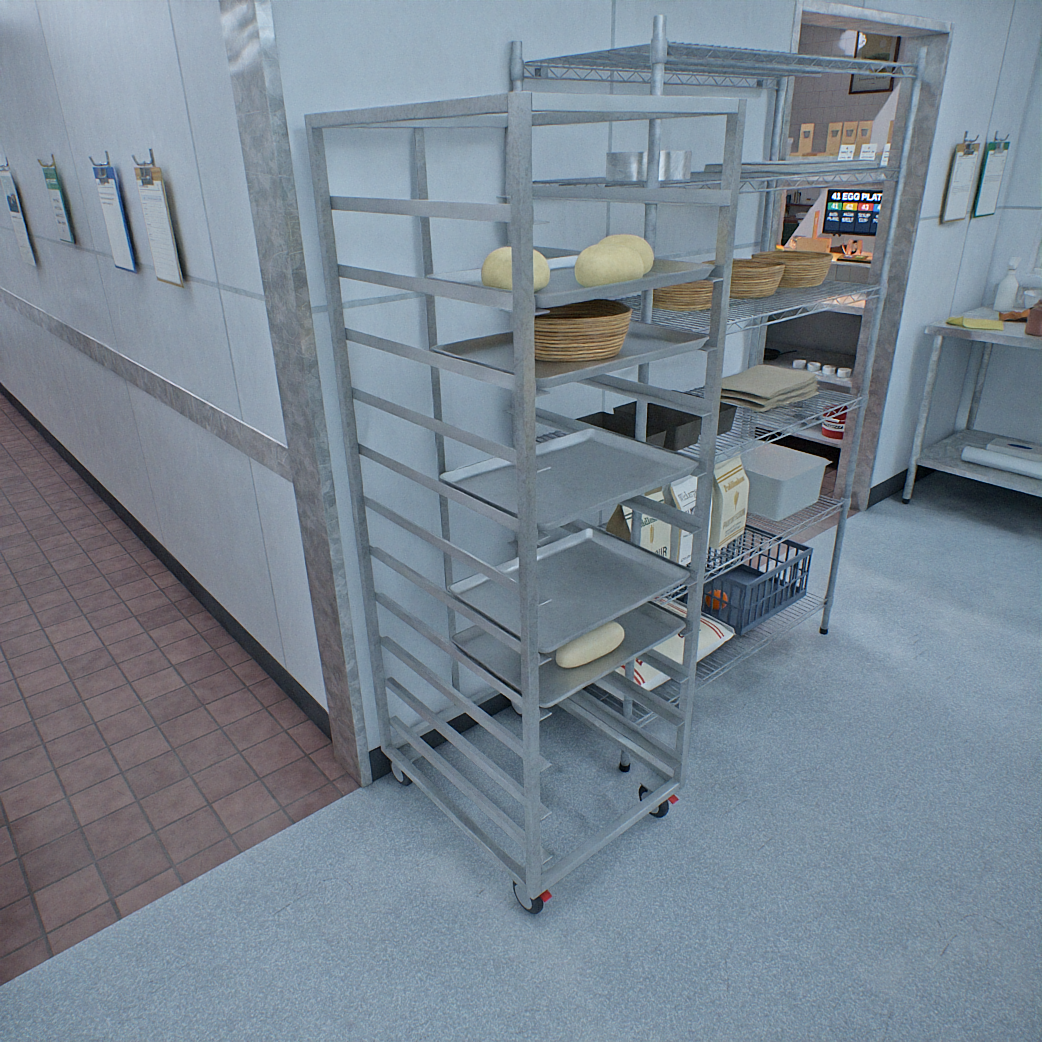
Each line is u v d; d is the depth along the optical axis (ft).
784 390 8.059
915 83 7.184
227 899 6.434
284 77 5.105
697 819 7.080
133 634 10.067
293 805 7.349
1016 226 12.720
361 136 5.556
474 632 6.138
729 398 8.279
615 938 6.033
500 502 5.185
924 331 12.334
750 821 7.045
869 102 26.707
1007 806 7.132
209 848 6.914
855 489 12.884
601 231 7.301
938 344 11.972
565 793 7.404
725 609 9.251
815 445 15.763
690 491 7.474
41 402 16.289
